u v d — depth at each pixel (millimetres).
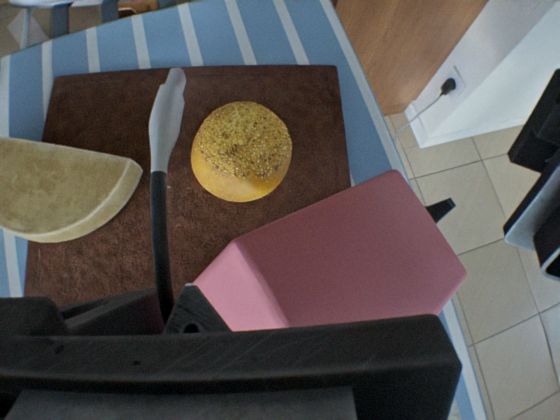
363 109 297
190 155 273
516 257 1197
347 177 276
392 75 1022
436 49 936
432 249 186
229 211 264
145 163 269
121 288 245
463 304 1144
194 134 277
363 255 158
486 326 1129
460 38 906
